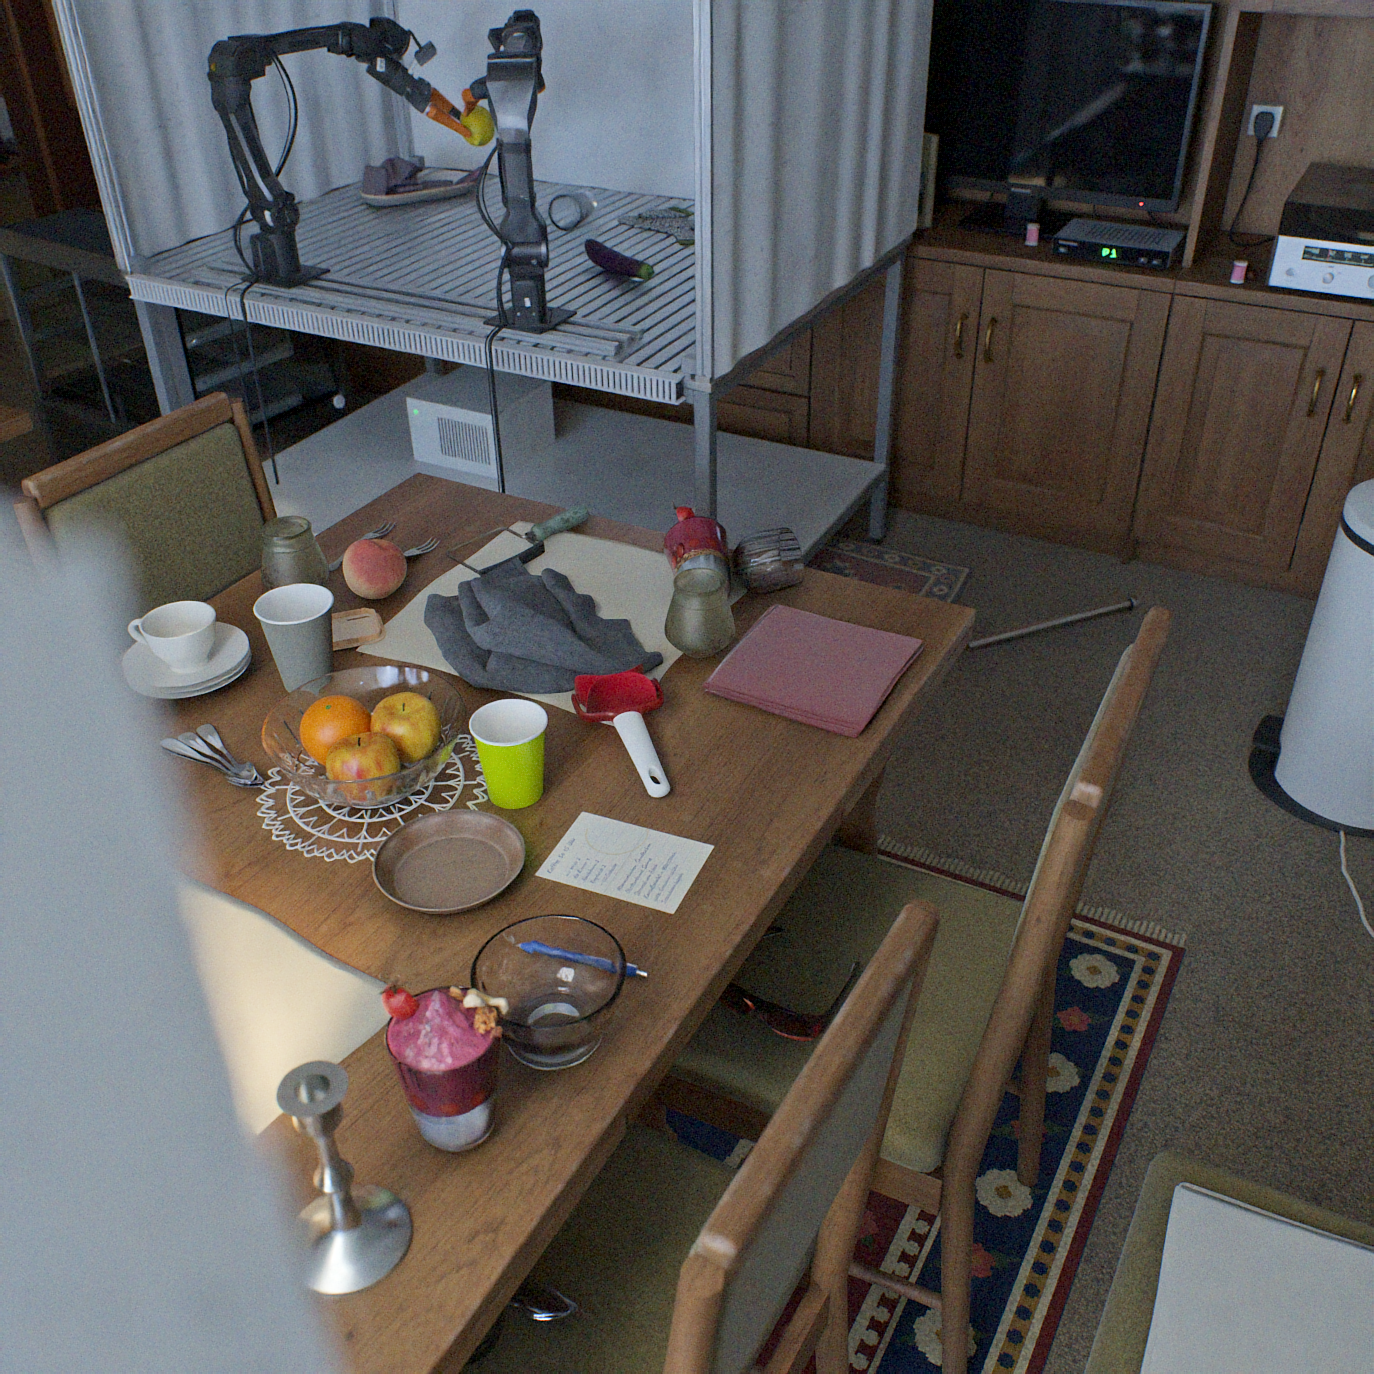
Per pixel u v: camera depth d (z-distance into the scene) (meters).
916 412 3.464
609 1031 1.187
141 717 0.102
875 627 1.731
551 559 1.888
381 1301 0.981
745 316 2.420
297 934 1.289
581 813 1.432
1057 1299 1.789
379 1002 1.217
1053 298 3.153
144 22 2.848
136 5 2.815
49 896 0.100
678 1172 1.402
